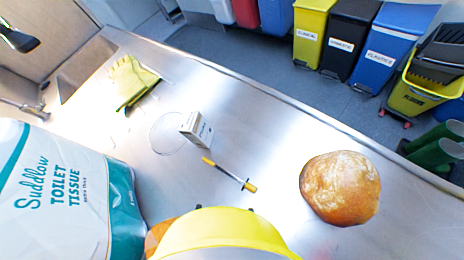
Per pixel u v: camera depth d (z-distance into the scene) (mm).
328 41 1069
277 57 1604
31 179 137
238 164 267
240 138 287
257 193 240
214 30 2145
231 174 254
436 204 171
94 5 1466
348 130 237
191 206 255
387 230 175
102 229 176
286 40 1679
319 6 933
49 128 514
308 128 264
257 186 244
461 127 648
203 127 265
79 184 184
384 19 756
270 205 228
